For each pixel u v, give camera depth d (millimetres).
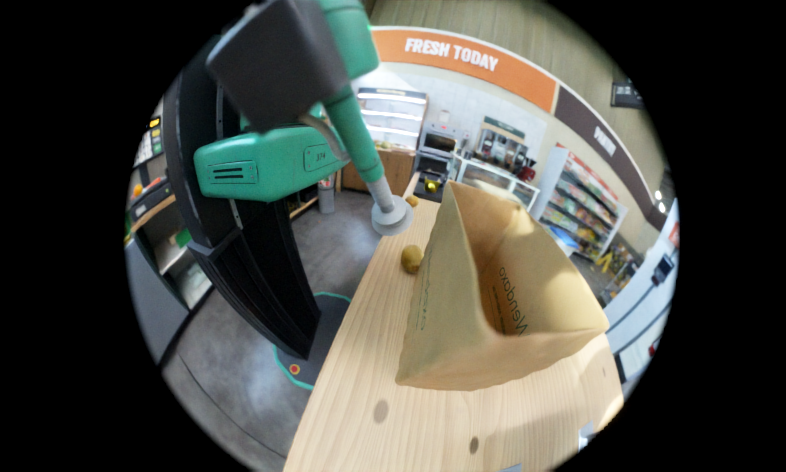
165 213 369
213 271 170
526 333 116
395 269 314
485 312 210
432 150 2086
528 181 2119
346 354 171
